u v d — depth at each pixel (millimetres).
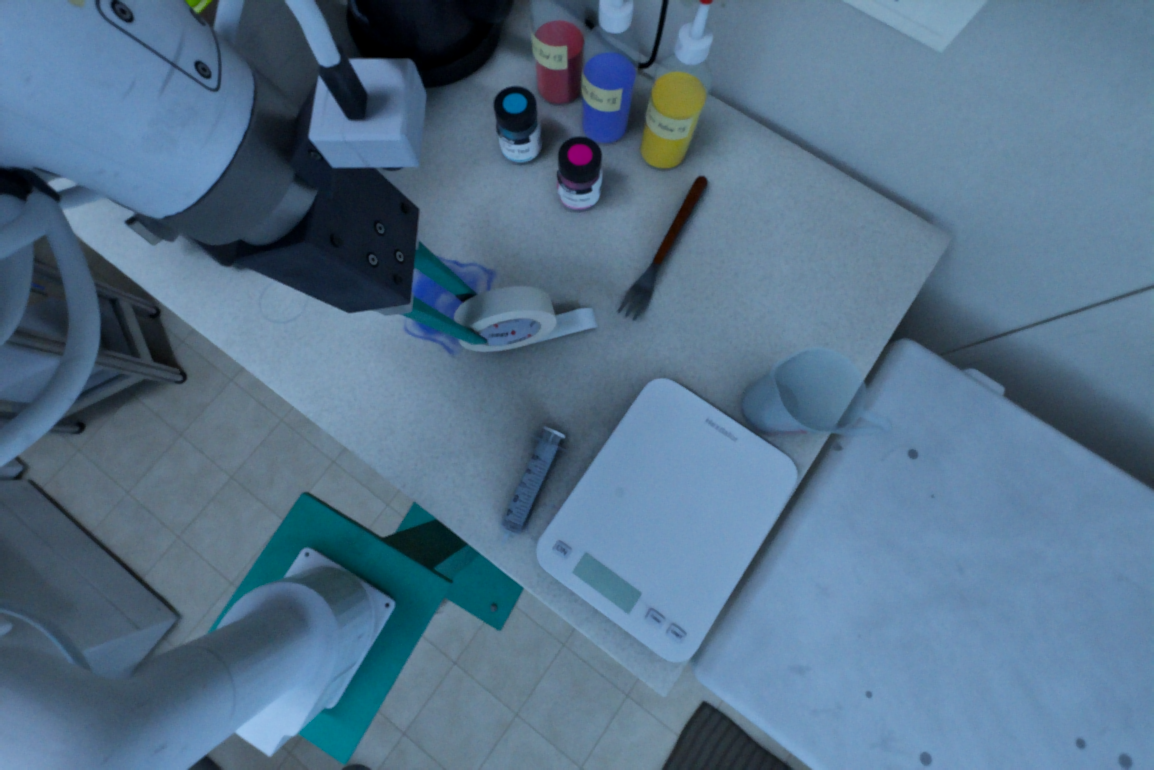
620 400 419
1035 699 413
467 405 418
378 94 150
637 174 468
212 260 448
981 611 428
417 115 158
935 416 466
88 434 1314
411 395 420
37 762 207
